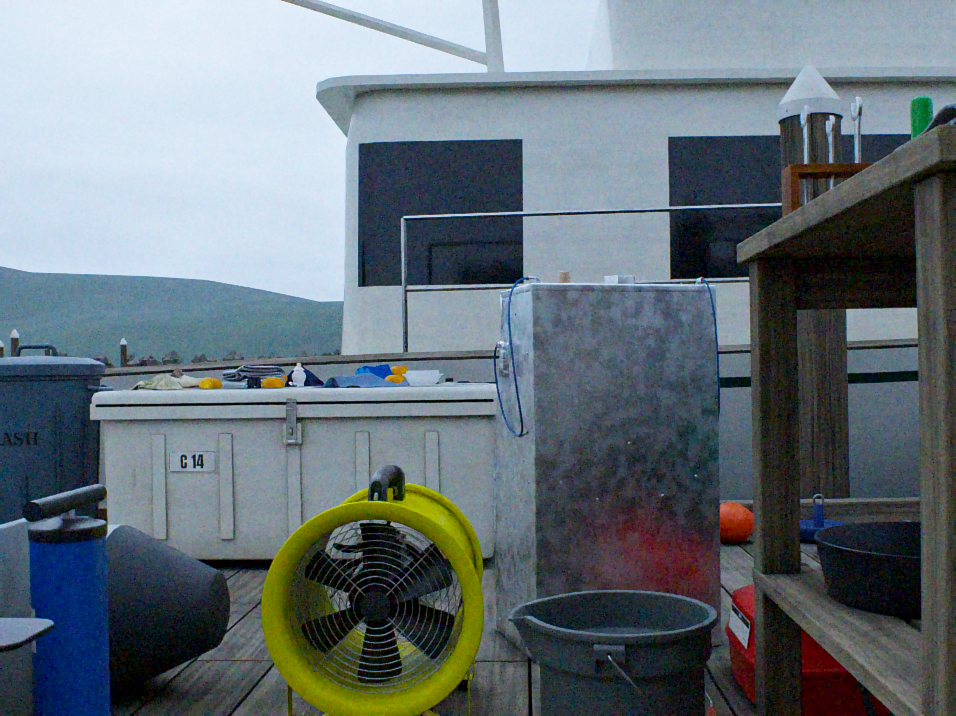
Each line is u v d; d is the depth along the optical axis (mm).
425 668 1811
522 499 2250
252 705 1921
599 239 5267
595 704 1455
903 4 5446
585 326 2204
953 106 861
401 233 4889
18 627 1055
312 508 3238
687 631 1446
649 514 2240
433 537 1687
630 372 2232
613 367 2221
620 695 1444
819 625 1210
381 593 1730
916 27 5453
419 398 3196
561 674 1491
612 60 5734
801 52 5432
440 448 3216
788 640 1512
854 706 1759
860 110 1533
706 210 4765
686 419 2267
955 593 836
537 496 2169
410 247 5283
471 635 1679
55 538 1566
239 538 3250
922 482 888
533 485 2174
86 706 1582
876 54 5450
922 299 882
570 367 2193
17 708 1726
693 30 5402
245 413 3222
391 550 1733
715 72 5192
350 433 3229
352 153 5371
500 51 6654
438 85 5265
